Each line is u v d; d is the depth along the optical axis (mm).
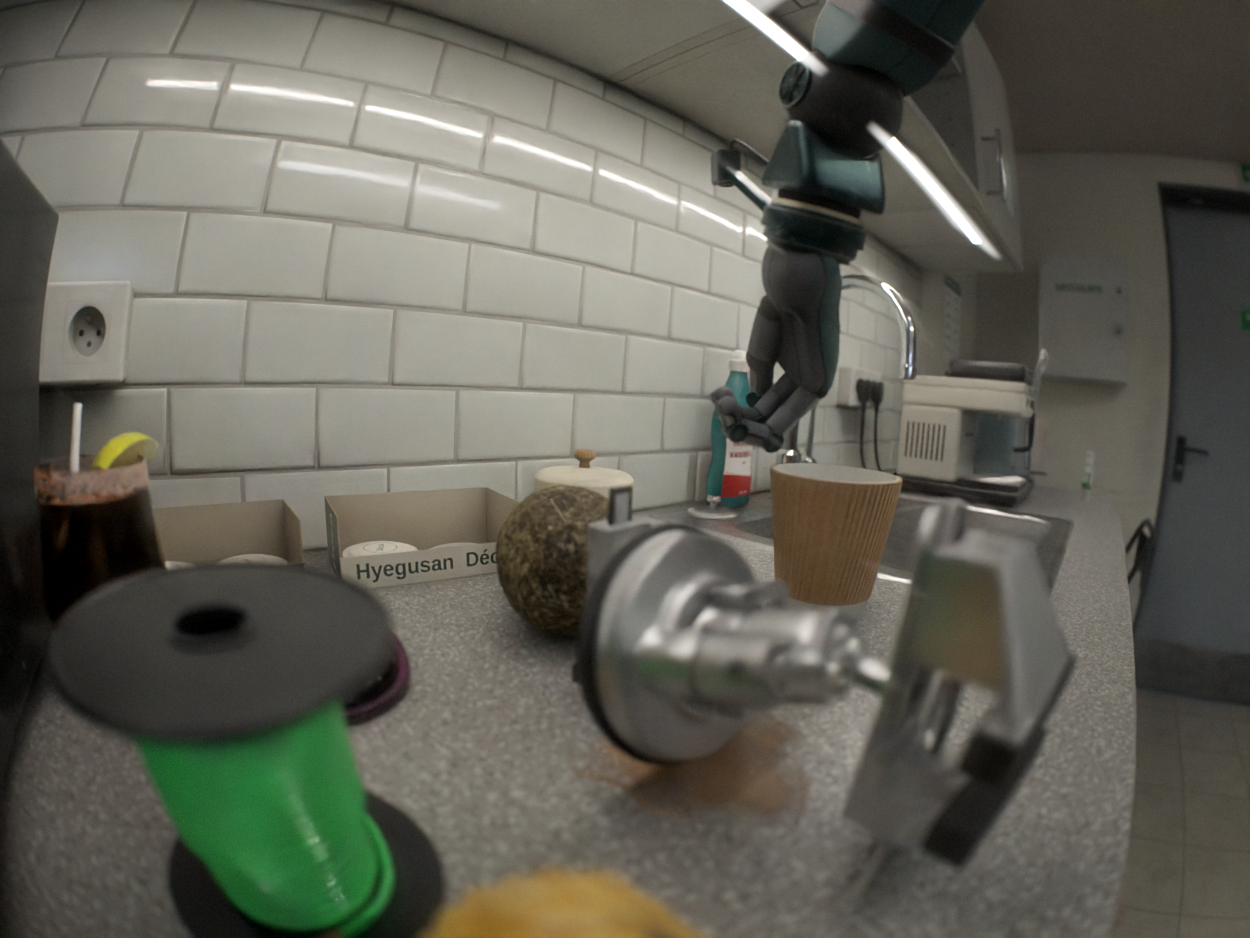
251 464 387
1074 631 360
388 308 474
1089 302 1597
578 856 160
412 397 505
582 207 623
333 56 363
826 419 1111
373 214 442
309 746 100
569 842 167
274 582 139
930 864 152
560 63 559
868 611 426
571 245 621
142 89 223
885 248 1269
